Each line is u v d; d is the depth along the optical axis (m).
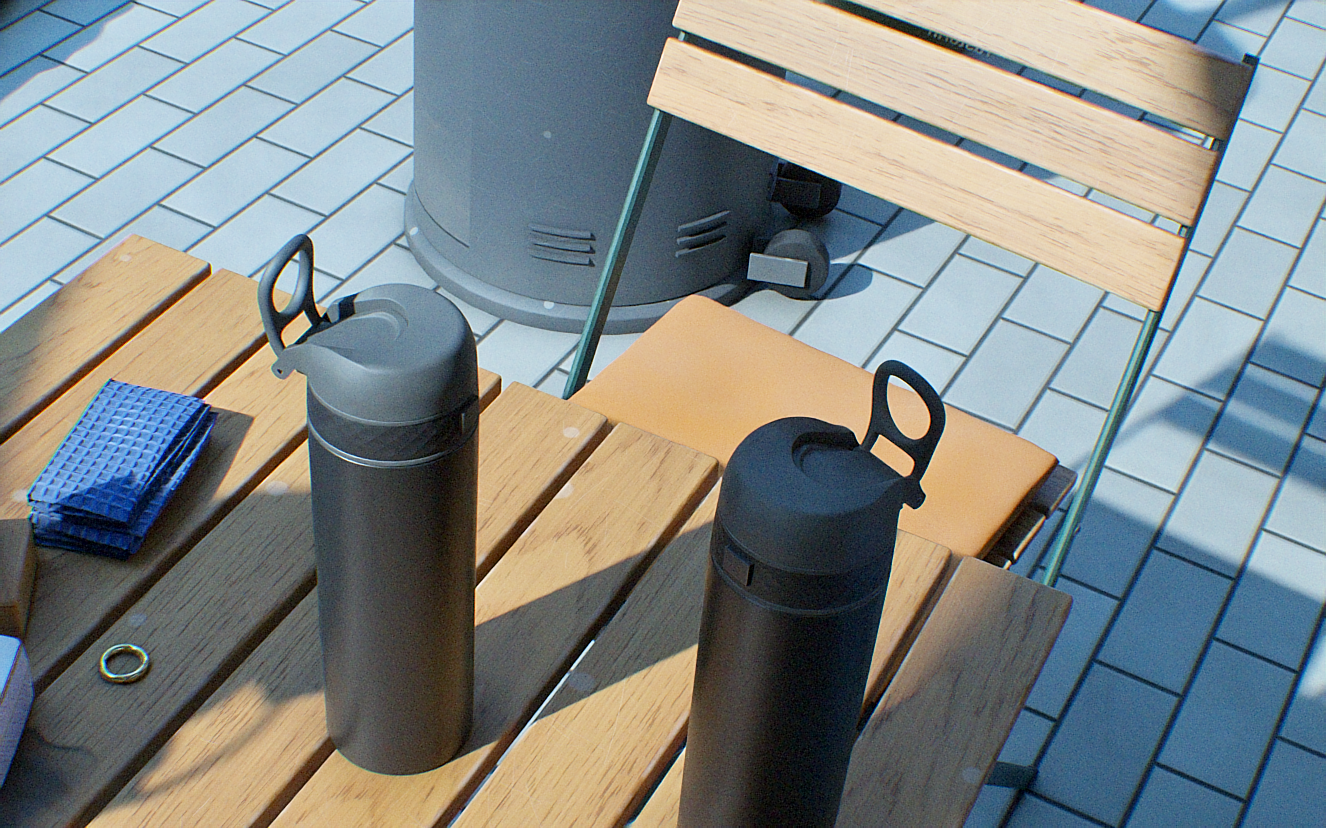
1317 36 3.096
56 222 2.409
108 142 2.561
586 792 0.857
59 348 1.072
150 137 2.578
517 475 1.019
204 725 0.869
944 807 0.865
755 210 2.356
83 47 2.755
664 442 1.049
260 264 2.371
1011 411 2.258
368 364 0.721
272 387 1.060
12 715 0.836
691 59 1.446
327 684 0.844
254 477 1.006
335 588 0.793
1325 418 2.295
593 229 2.230
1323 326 2.446
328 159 2.566
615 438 1.048
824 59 1.398
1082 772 1.833
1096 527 2.110
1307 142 2.816
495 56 2.125
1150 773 1.837
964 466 1.405
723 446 1.401
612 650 0.926
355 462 0.742
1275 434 2.263
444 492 0.760
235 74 2.722
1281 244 2.590
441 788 0.852
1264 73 2.975
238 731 0.868
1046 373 2.321
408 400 0.724
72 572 0.937
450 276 2.340
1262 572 2.072
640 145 2.166
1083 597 2.022
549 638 0.929
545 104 2.135
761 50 1.420
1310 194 2.700
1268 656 1.972
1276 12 3.151
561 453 1.035
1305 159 2.776
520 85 2.131
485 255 2.295
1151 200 1.301
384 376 0.719
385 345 0.735
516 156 2.189
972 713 0.911
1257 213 2.647
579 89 2.116
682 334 1.506
